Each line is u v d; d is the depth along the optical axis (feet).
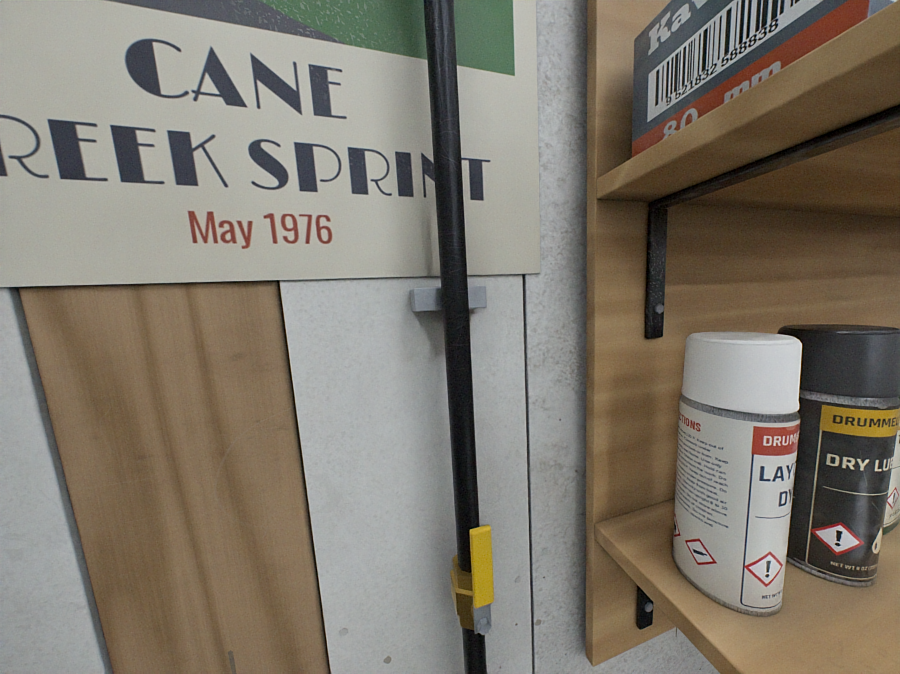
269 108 0.638
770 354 0.589
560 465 0.979
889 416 0.652
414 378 0.802
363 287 0.739
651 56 0.696
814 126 0.503
